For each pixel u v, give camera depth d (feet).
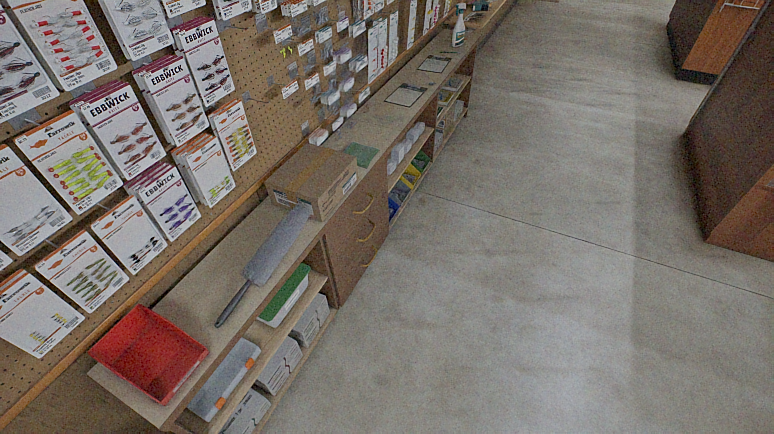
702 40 10.633
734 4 9.676
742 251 6.627
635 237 7.014
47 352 2.790
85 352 3.168
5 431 2.729
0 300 2.190
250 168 4.297
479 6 9.413
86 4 2.346
